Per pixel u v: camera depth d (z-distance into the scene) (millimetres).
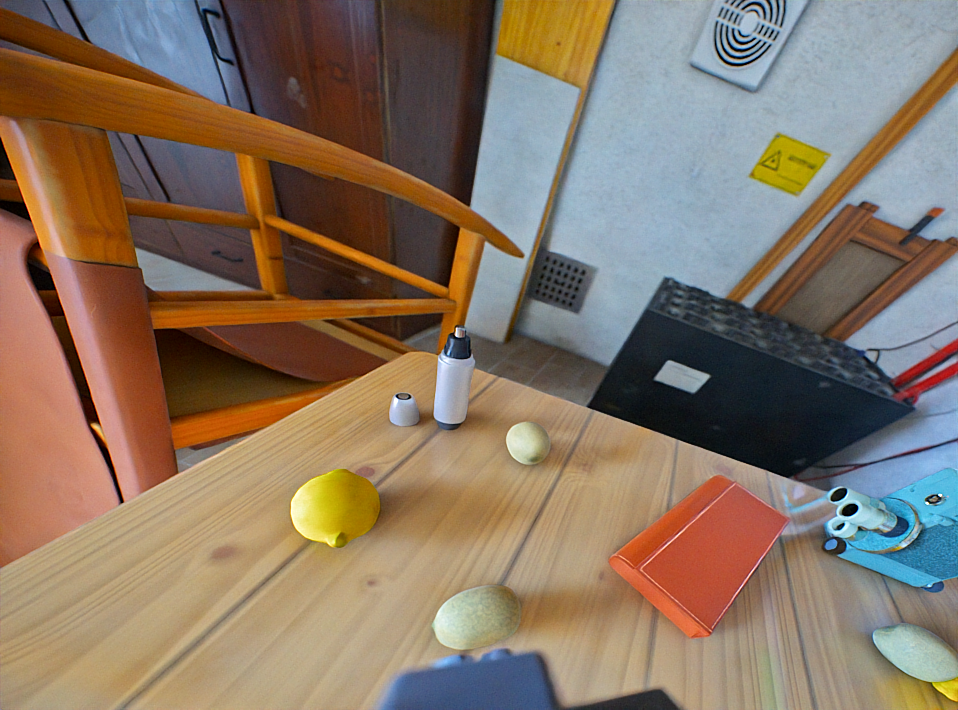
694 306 1297
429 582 234
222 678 172
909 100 1041
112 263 269
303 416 304
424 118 1086
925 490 319
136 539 204
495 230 599
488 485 307
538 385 1712
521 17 1077
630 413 1516
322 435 295
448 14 973
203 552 209
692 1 1014
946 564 333
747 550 309
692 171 1307
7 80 192
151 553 201
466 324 1858
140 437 359
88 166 232
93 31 970
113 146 1202
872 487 1596
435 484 292
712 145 1240
